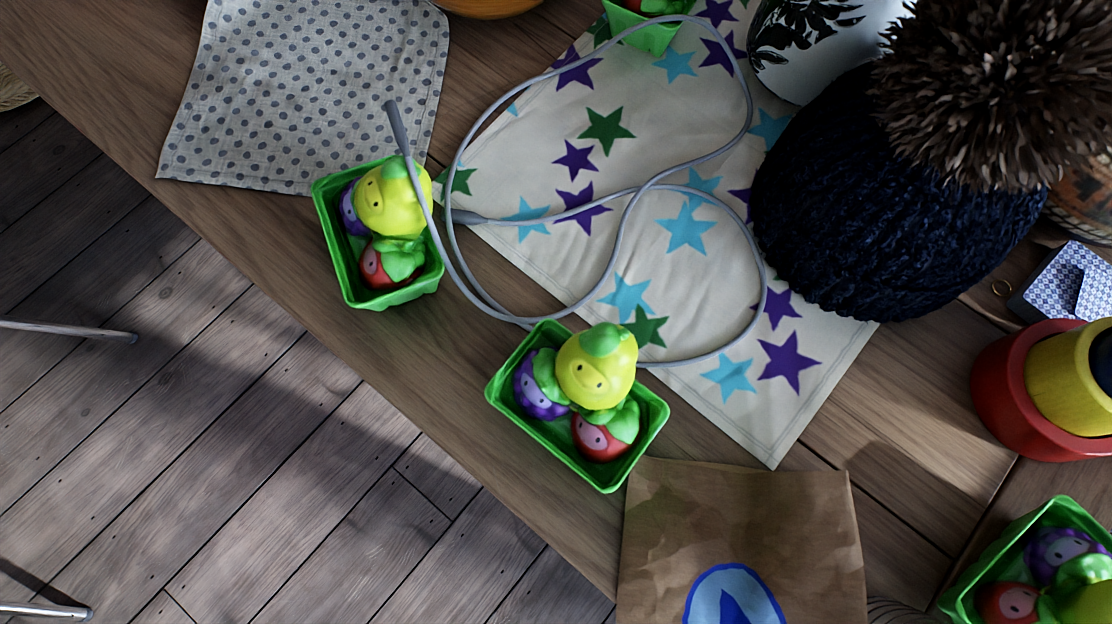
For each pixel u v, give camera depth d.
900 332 0.529
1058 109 0.343
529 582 1.163
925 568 0.472
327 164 0.569
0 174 1.408
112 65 0.601
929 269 0.448
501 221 0.546
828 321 0.529
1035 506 0.487
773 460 0.493
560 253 0.545
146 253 1.354
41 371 1.273
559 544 0.474
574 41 0.617
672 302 0.533
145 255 1.353
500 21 0.623
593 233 0.552
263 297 1.328
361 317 0.527
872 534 0.479
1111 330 0.449
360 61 0.605
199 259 1.352
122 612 1.141
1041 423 0.463
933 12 0.372
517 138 0.580
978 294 0.540
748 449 0.496
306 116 0.584
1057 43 0.350
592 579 0.467
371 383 0.510
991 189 0.414
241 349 1.292
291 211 0.557
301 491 1.207
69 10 0.619
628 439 0.446
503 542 1.184
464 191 0.563
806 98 0.556
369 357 0.517
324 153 0.572
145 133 0.579
